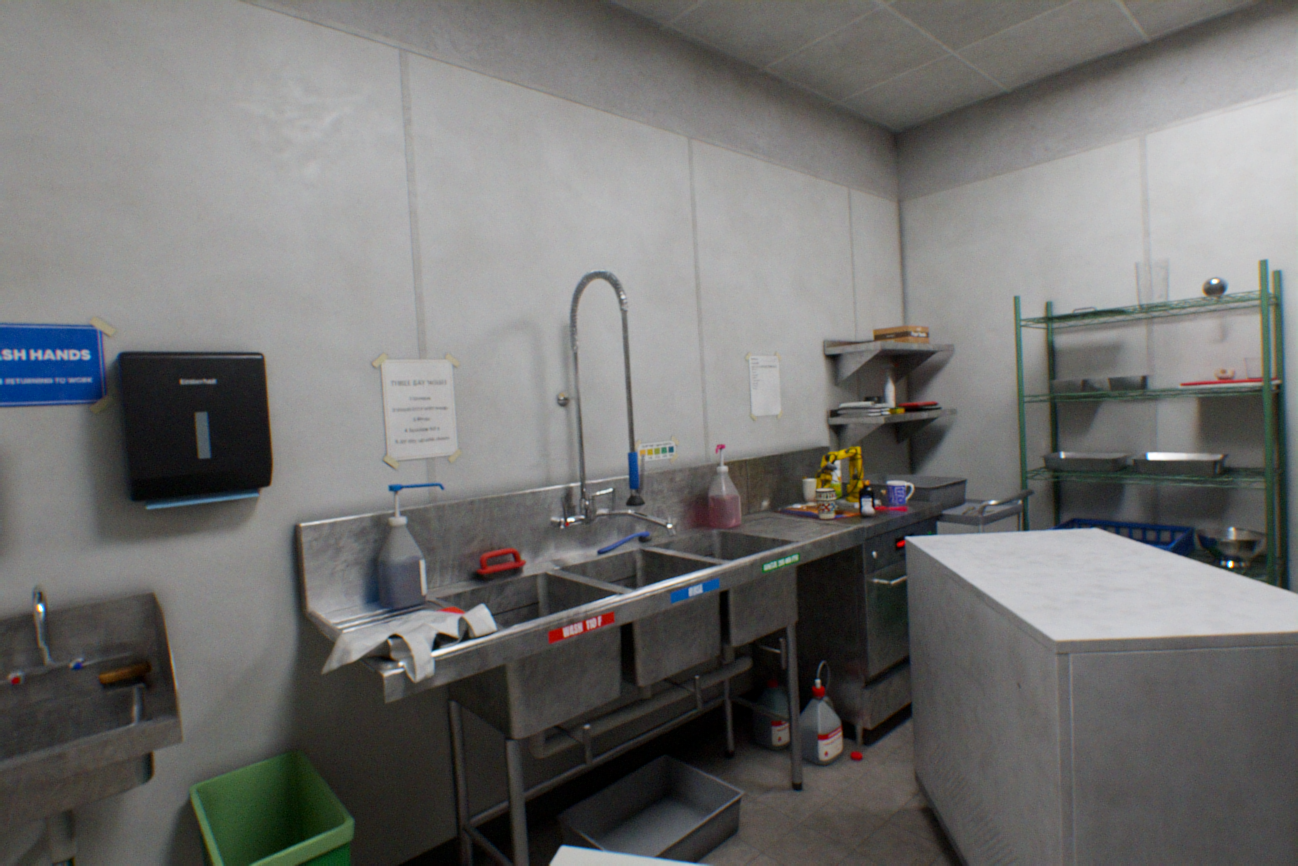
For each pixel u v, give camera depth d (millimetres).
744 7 2590
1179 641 1242
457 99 2122
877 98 3467
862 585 2584
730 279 2973
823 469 2853
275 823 1707
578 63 2439
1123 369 3187
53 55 1476
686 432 2779
